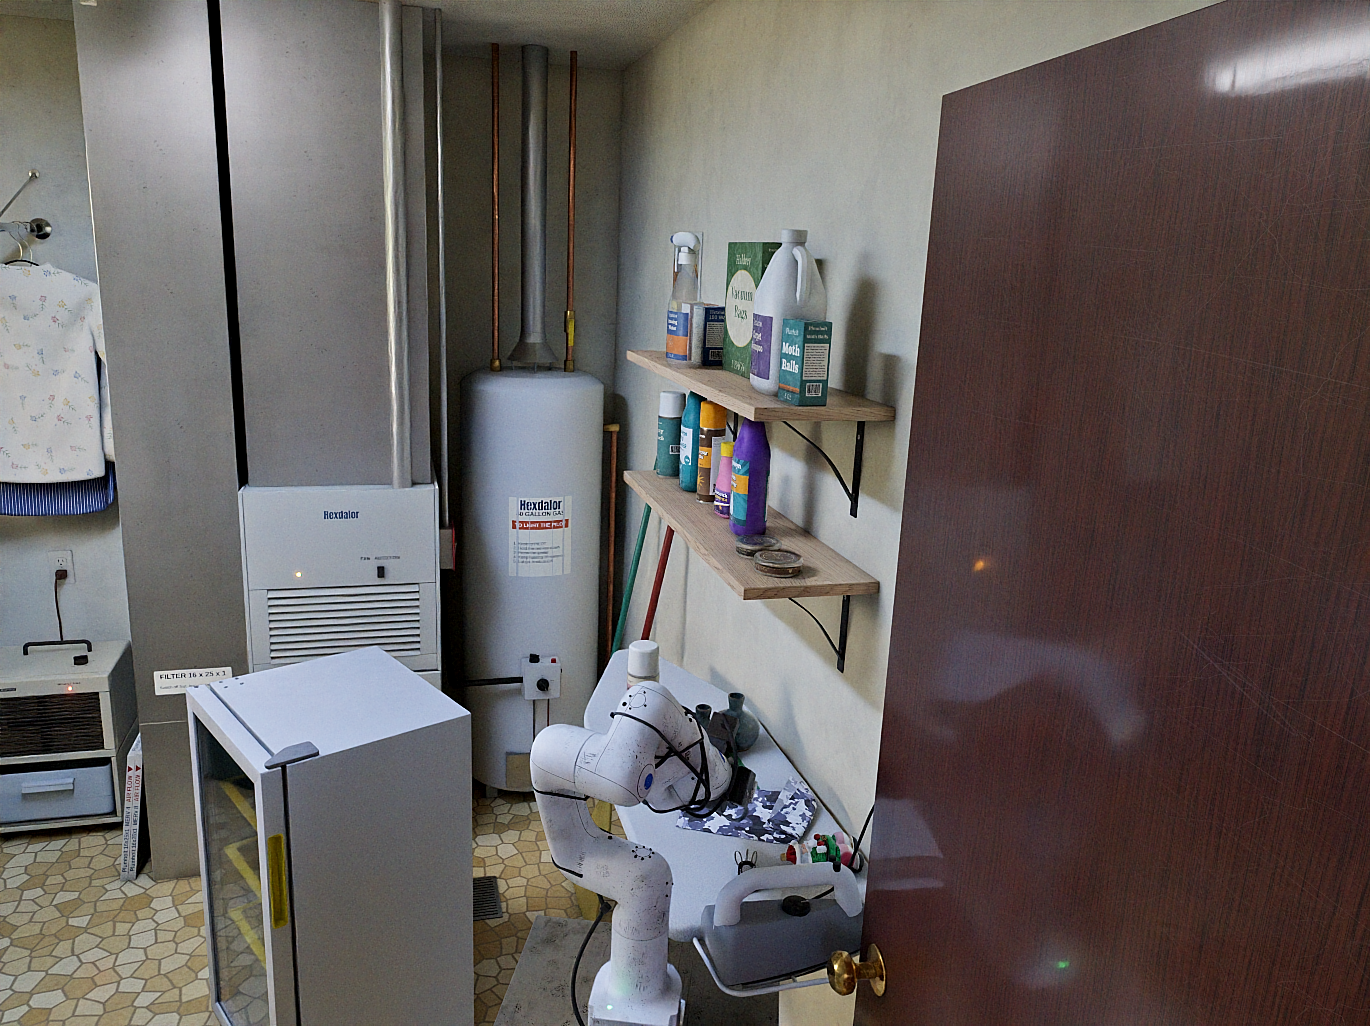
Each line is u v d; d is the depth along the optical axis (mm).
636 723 1301
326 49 2617
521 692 3376
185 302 2645
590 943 1644
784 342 1626
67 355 3046
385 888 2174
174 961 2664
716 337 2117
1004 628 1009
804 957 1440
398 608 2962
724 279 2450
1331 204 617
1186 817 747
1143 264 794
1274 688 663
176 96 2529
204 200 2600
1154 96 780
